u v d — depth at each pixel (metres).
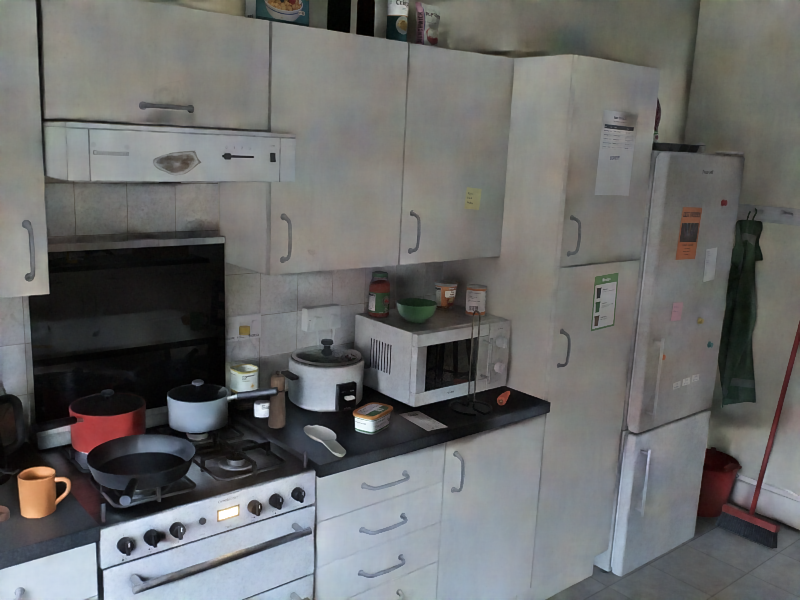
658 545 3.424
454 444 2.525
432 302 2.797
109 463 2.027
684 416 3.361
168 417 2.307
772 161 3.799
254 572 2.086
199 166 1.920
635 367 3.110
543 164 2.713
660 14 3.805
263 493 2.064
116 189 2.257
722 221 3.255
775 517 3.939
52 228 2.164
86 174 1.750
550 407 2.823
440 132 2.604
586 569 3.311
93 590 1.810
